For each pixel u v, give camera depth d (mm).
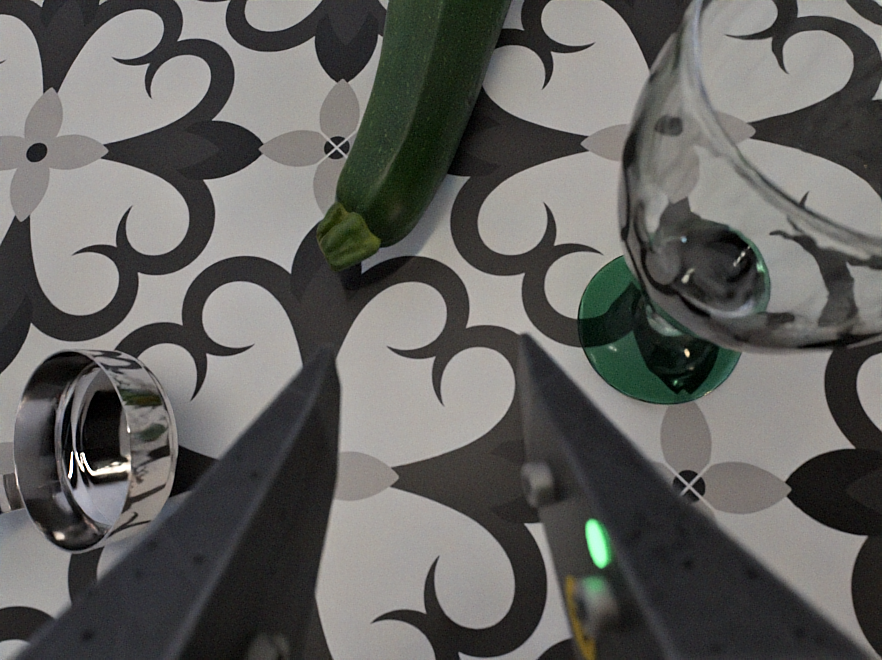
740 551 59
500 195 241
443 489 214
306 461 83
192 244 246
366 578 208
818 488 204
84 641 55
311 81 262
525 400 95
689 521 63
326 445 91
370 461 218
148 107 265
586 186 239
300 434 81
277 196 249
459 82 218
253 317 236
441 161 218
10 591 216
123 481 213
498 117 250
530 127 248
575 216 236
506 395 220
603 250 232
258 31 271
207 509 69
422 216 241
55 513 213
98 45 276
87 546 199
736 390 214
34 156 264
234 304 238
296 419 82
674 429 213
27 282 248
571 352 223
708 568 58
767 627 52
